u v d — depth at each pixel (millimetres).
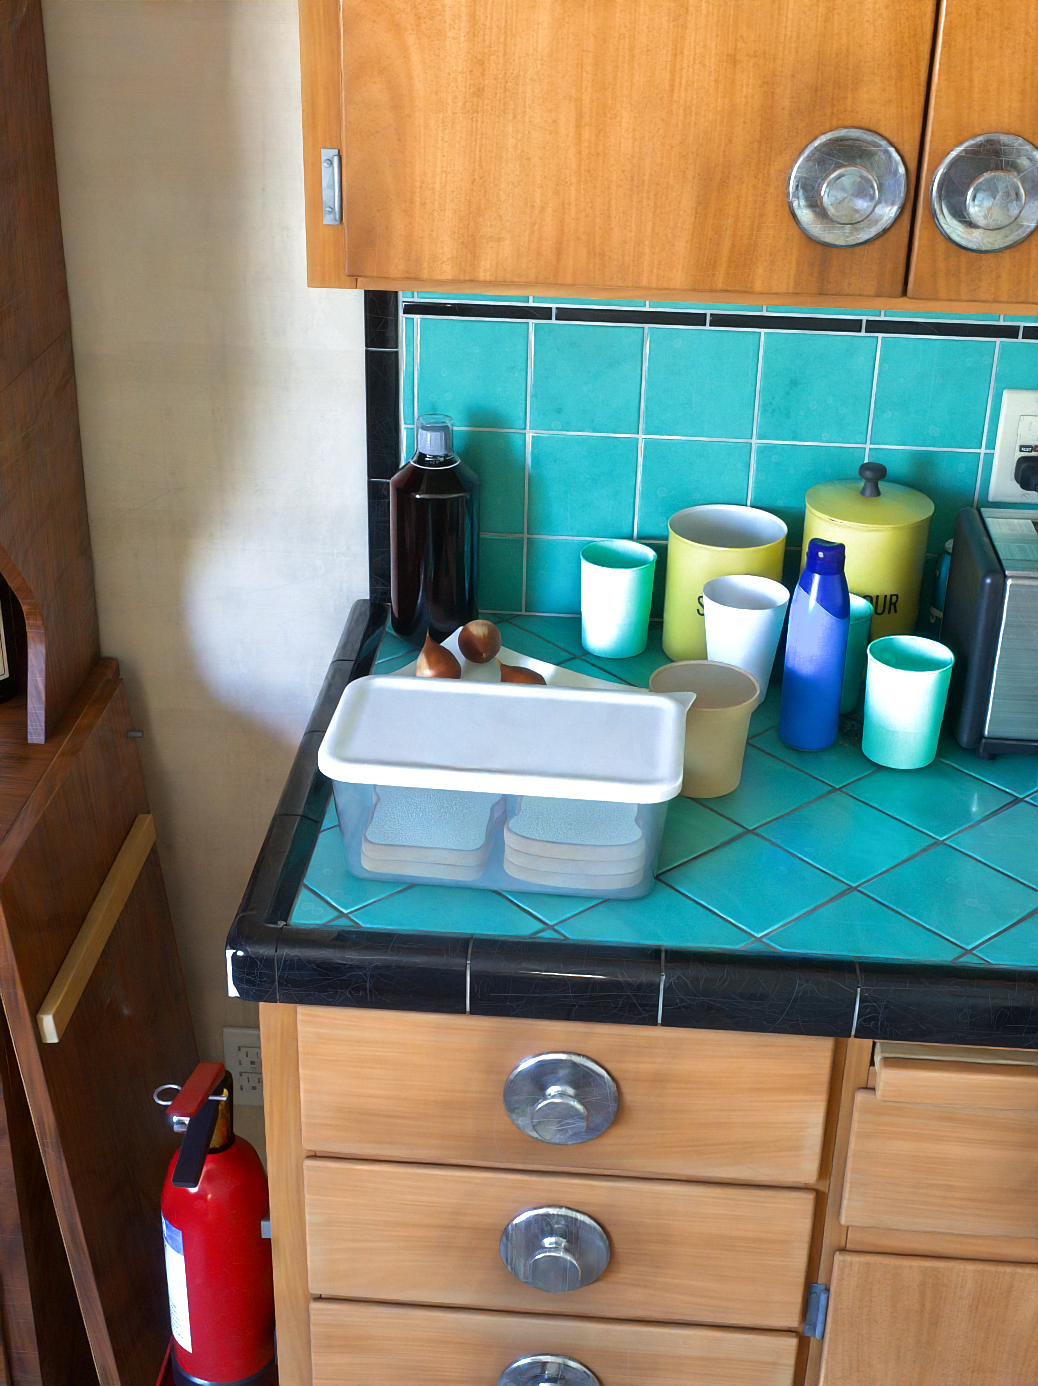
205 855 2072
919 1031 1344
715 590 1725
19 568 1684
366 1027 1402
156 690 1981
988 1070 1363
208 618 1937
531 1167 1467
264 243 1753
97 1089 1770
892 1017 1339
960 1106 1372
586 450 1814
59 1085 1670
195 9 1661
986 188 1353
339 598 1916
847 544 1713
